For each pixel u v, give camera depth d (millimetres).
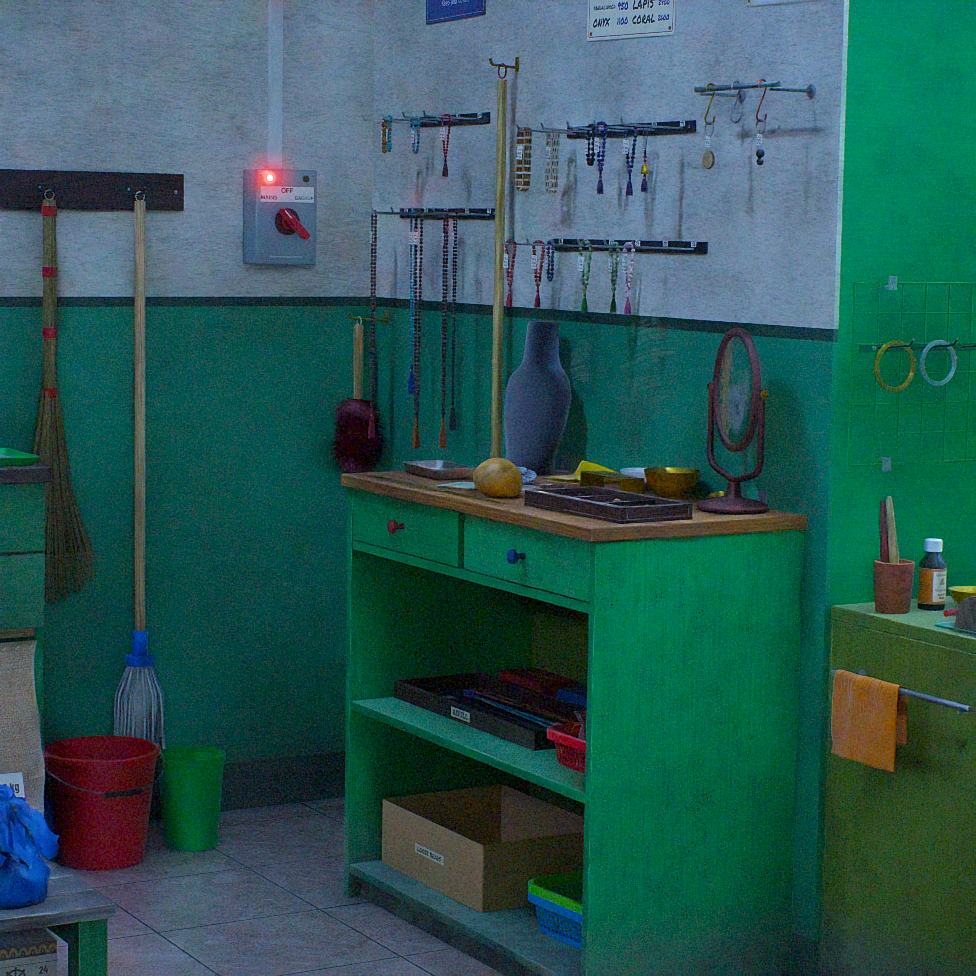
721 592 3999
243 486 5333
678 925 4025
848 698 3914
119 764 4831
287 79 5285
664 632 3948
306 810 5412
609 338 4585
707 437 4182
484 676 4773
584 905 3936
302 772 5483
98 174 5071
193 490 5272
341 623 5494
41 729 4664
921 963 3873
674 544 3940
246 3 5216
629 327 4522
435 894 4496
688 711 3990
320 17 5310
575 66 4650
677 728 3982
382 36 5345
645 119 4447
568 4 4663
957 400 4139
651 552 3918
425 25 5169
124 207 5108
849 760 4014
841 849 4043
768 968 4134
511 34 4856
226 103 5217
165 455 5230
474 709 4427
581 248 4432
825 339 4006
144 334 5079
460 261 5078
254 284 5295
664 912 4008
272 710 5427
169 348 5209
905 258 4048
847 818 4025
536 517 3995
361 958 4322
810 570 4068
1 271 4999
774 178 4110
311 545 5434
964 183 4097
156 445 5217
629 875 3963
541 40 4756
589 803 3909
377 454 5397
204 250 5227
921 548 4133
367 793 4706
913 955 3890
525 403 4672
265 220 5211
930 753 3832
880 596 3962
